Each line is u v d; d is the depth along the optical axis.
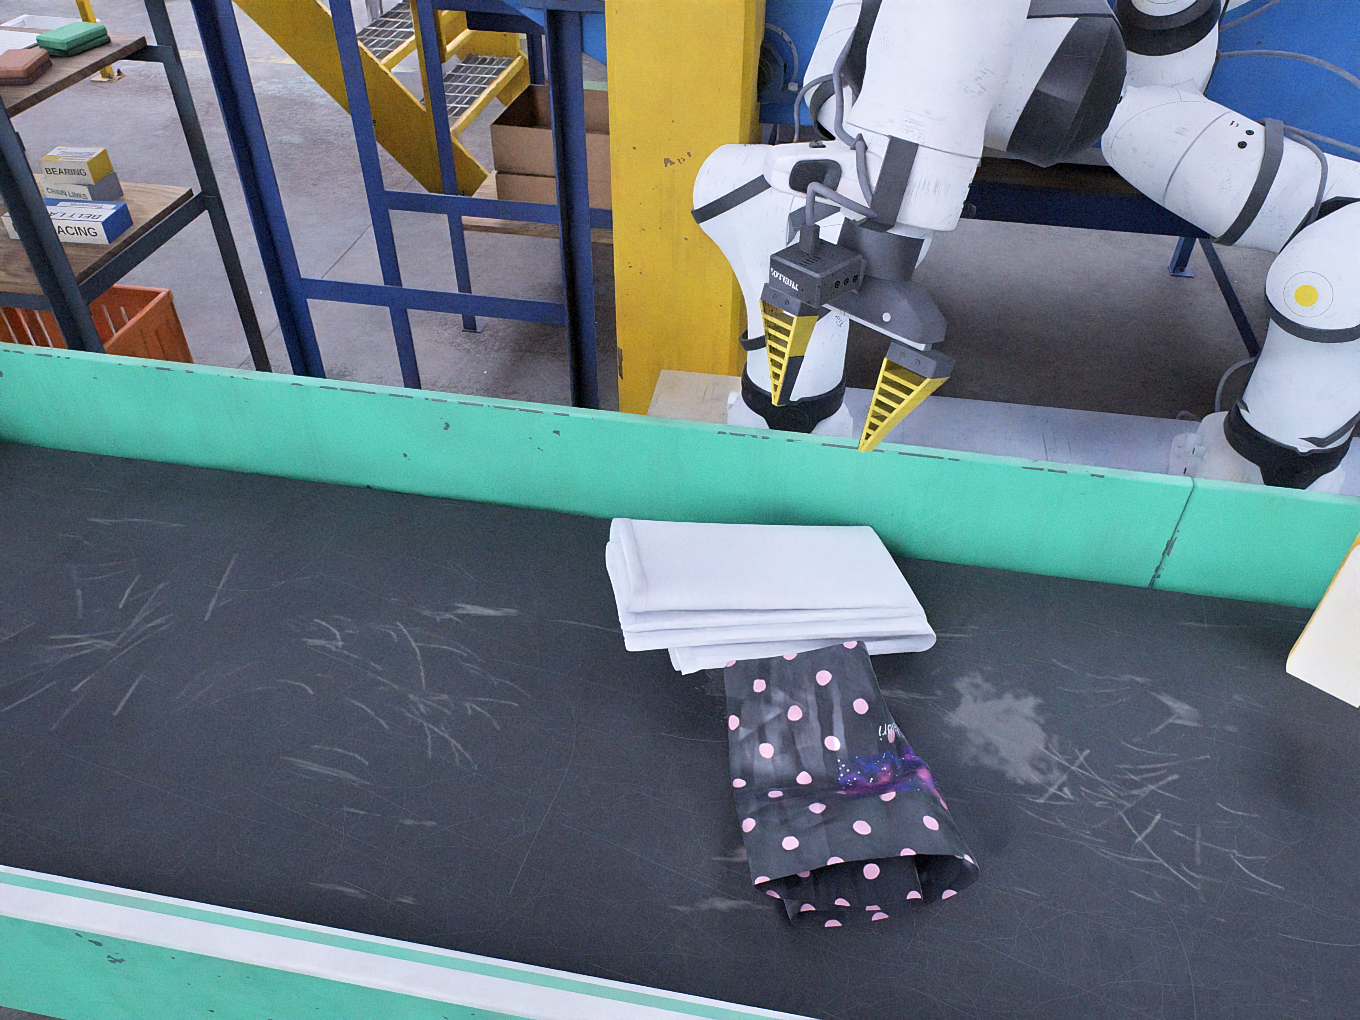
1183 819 0.685
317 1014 0.642
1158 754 0.725
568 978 0.567
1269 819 0.686
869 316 0.682
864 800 0.652
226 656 0.787
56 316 1.808
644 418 0.855
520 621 0.817
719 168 1.055
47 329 2.464
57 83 1.765
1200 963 0.611
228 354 2.592
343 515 0.912
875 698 0.699
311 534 0.893
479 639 0.802
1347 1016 0.589
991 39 0.599
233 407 0.924
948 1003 0.592
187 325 2.697
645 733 0.735
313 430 0.925
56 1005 0.719
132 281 2.875
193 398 0.926
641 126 1.375
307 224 3.154
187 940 0.581
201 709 0.748
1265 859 0.663
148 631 0.806
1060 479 0.813
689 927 0.626
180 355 2.408
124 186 2.157
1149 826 0.681
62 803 0.688
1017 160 2.552
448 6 2.166
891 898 0.632
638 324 1.572
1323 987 0.601
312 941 0.581
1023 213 2.381
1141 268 2.977
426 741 0.728
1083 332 2.704
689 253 1.481
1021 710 0.753
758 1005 0.591
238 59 1.547
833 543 0.838
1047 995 0.596
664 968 0.607
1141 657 0.793
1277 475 1.109
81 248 1.943
